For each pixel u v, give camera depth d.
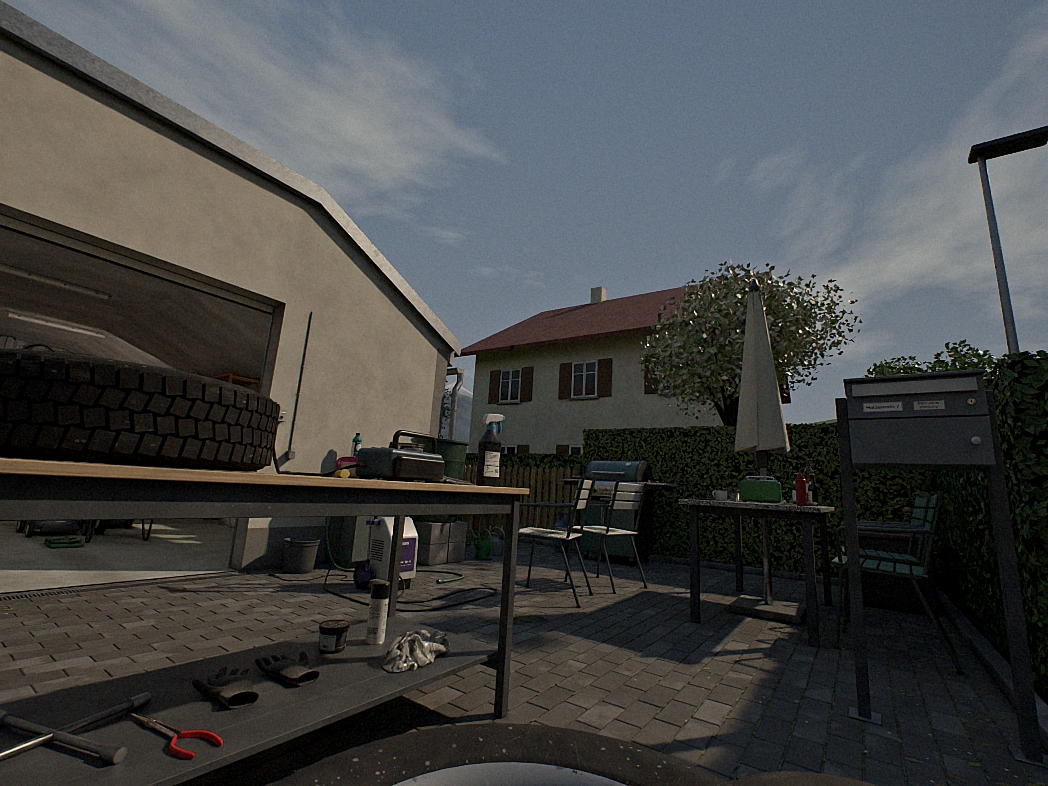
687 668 2.125
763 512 2.823
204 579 3.271
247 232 3.835
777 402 3.428
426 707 1.616
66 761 0.878
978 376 1.614
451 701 1.672
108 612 2.410
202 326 6.924
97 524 4.920
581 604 3.215
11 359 0.780
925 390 1.685
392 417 4.906
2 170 2.708
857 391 1.804
